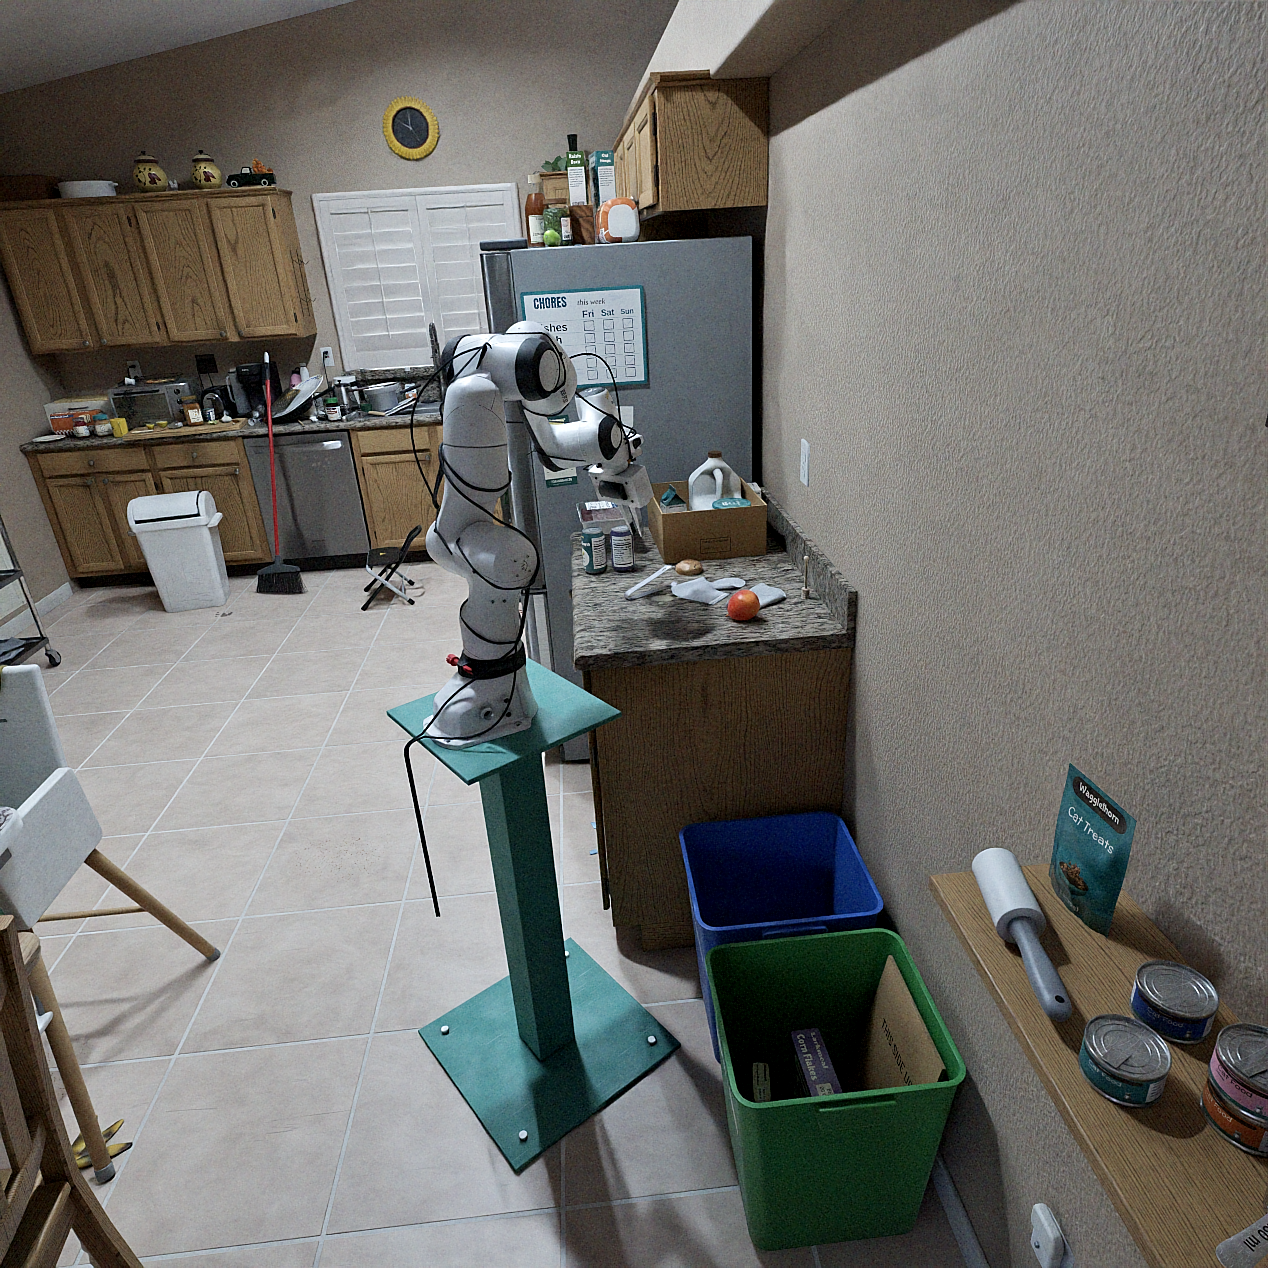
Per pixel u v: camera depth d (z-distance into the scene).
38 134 4.724
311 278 5.136
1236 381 0.764
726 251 2.455
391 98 4.794
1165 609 0.884
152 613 4.804
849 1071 1.812
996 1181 1.420
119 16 4.009
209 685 3.921
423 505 5.138
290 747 3.372
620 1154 1.781
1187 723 0.866
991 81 1.140
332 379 5.383
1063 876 0.966
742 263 2.472
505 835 1.719
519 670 1.601
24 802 1.783
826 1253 1.586
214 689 3.881
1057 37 0.986
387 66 4.730
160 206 4.635
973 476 1.288
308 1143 1.841
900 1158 1.482
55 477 4.902
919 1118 1.430
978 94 1.177
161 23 4.224
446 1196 1.721
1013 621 1.204
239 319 4.899
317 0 4.450
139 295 4.813
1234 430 0.771
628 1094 1.906
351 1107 1.915
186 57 4.637
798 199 2.088
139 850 2.818
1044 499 1.097
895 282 1.526
